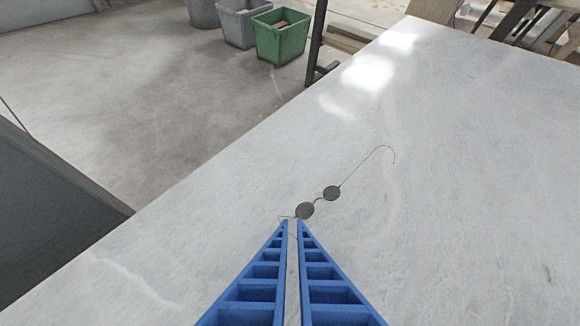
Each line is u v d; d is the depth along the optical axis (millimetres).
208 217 210
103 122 1261
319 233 207
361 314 78
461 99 360
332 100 338
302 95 341
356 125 305
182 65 1685
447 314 173
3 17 1783
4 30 1822
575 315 177
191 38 1971
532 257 205
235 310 80
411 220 221
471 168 268
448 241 210
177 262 184
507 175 265
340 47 1294
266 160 257
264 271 109
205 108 1389
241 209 217
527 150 294
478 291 184
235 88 1540
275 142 276
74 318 158
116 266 180
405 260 196
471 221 224
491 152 288
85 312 160
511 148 295
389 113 326
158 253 188
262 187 234
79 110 1311
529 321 173
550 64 460
